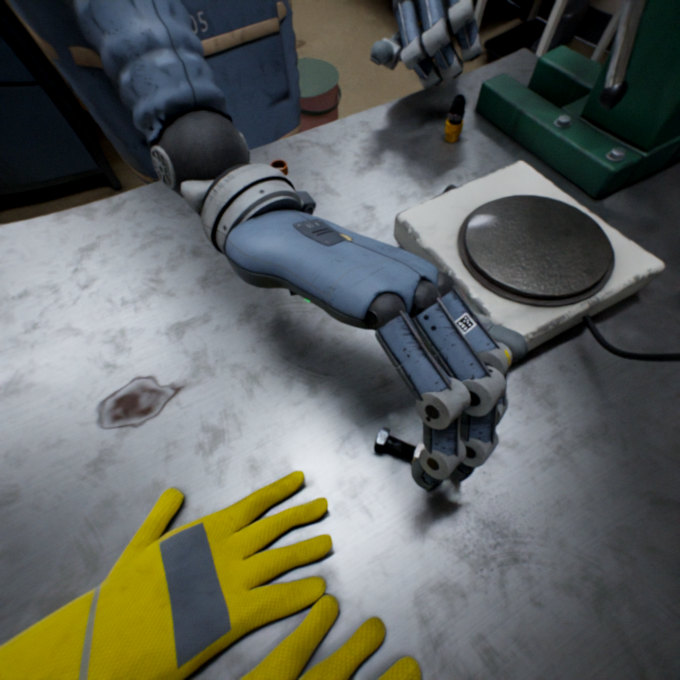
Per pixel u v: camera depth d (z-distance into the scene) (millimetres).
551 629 332
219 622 317
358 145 663
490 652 324
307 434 416
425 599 340
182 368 460
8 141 1699
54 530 379
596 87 573
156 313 500
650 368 444
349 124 694
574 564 352
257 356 465
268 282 329
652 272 450
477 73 761
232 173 342
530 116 613
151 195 614
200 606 322
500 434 410
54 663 303
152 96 346
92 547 369
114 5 332
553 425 414
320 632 319
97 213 596
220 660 326
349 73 2517
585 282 428
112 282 528
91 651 304
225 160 370
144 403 438
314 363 458
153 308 504
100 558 365
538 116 610
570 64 669
